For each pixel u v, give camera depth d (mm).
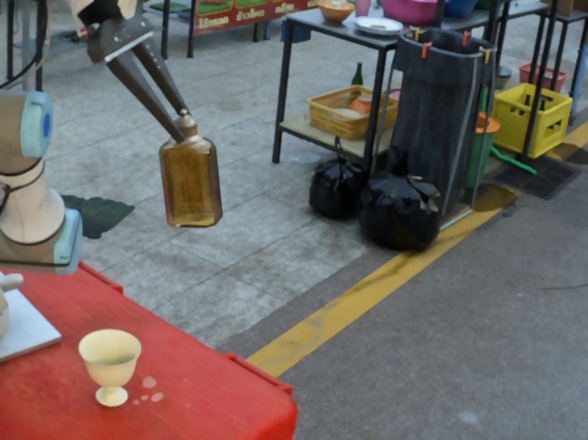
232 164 4037
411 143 3611
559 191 4207
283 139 4375
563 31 4838
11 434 1009
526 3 4708
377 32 3604
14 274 1219
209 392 1147
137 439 1043
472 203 3849
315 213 3690
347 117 3833
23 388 1094
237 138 4321
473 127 3818
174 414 1097
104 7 995
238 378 1183
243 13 5616
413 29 3587
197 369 1189
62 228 1085
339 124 3944
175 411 1103
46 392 1095
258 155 4163
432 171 3595
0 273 1311
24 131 896
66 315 1259
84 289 1328
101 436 1037
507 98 4694
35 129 898
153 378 1157
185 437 1060
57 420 1050
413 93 3537
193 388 1150
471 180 4074
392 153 3676
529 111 4459
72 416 1062
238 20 5603
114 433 1046
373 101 3653
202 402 1127
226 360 1218
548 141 4633
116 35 995
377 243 3518
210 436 1069
